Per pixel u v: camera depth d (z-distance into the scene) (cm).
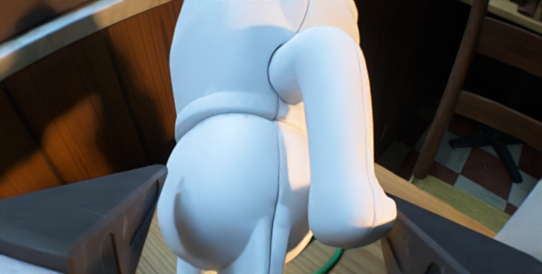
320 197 8.0
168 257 28.3
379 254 27.8
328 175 8.0
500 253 6.0
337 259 27.3
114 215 6.1
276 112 11.3
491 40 48.0
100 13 27.3
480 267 5.3
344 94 8.7
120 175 8.6
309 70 9.5
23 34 24.9
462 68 52.7
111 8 27.9
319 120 8.7
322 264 27.5
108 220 5.9
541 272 5.0
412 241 7.4
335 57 9.2
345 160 8.0
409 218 8.0
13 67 23.1
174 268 27.5
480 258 5.7
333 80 8.9
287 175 10.4
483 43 49.2
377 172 34.9
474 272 5.1
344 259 27.7
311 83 9.3
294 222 10.2
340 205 7.6
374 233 7.5
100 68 30.1
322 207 7.9
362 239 7.6
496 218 60.2
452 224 7.7
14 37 24.7
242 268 9.6
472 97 54.8
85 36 27.4
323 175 8.1
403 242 8.0
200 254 10.3
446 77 182.5
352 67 9.1
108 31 28.9
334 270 27.0
